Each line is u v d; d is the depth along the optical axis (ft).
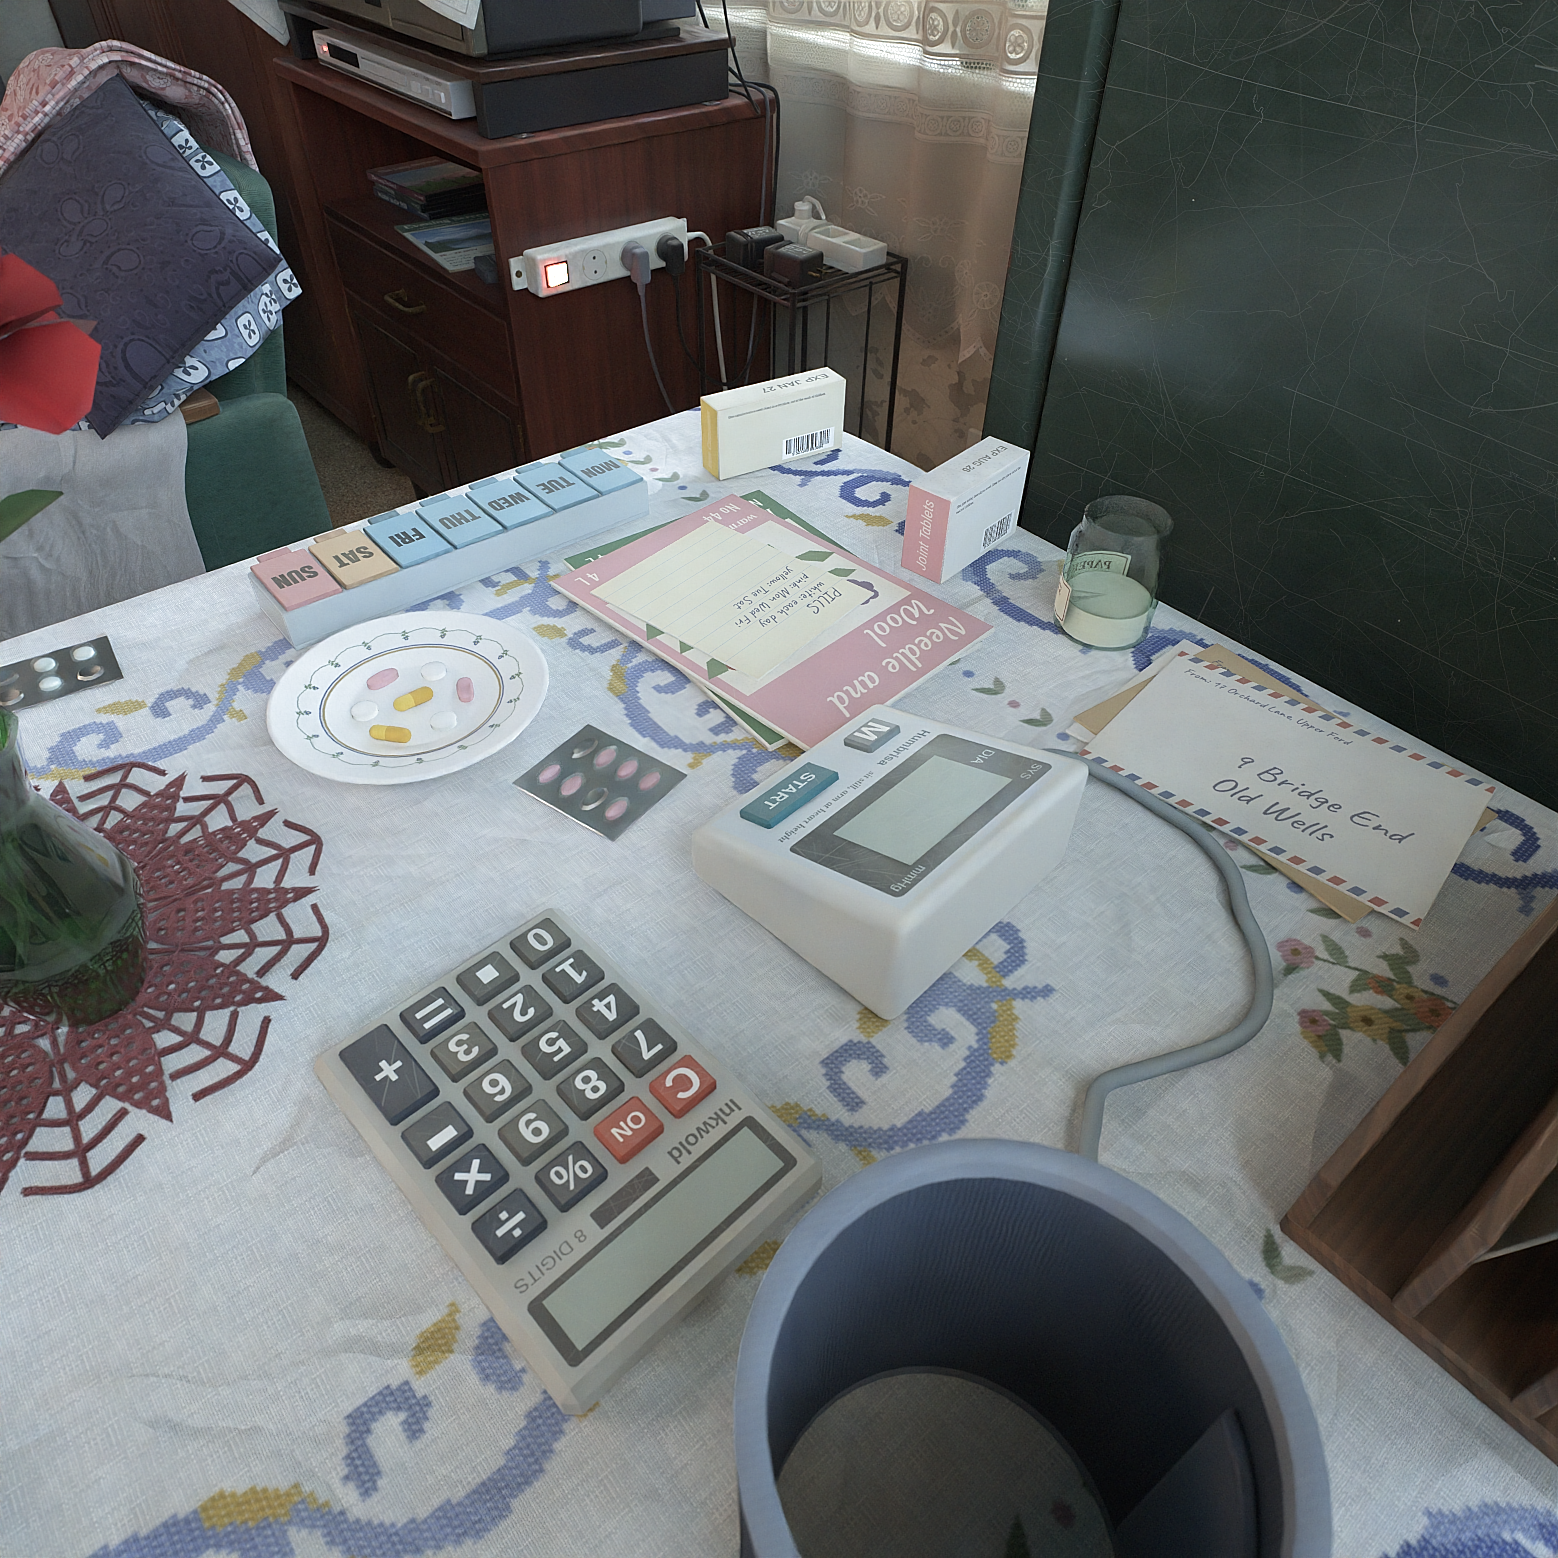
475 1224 1.118
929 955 1.343
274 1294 1.134
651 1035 1.286
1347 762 1.732
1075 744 1.785
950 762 1.510
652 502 2.336
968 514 2.064
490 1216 1.124
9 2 8.817
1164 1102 1.311
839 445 2.519
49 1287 1.135
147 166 3.716
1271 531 2.489
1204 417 2.494
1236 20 2.083
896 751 1.565
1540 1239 1.049
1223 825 1.625
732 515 2.246
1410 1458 1.039
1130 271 2.478
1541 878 1.583
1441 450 2.136
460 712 1.783
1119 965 1.458
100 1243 1.169
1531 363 1.956
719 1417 1.057
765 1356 0.683
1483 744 2.326
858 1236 0.804
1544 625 2.130
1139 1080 1.316
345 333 6.905
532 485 2.196
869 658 1.898
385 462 7.639
